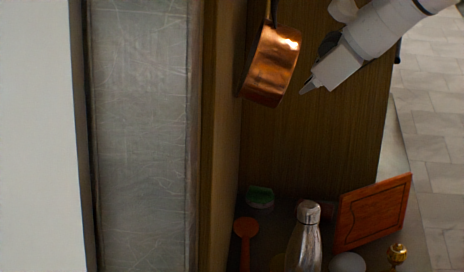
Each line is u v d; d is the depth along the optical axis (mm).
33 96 742
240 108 1639
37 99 743
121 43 762
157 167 831
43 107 747
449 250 3147
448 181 3651
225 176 1289
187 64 768
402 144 2061
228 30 1090
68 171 782
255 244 1632
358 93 1653
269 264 1484
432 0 1028
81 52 758
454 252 3134
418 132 4098
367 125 1689
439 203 3472
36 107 748
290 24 1588
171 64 769
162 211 859
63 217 812
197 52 813
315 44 1606
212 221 1064
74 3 714
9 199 807
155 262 896
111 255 897
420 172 3718
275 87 1303
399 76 4767
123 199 855
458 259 3091
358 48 1098
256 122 1709
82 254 835
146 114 800
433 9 1044
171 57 765
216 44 916
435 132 4107
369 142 1709
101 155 829
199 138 968
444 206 3451
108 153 827
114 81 784
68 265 845
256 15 1585
